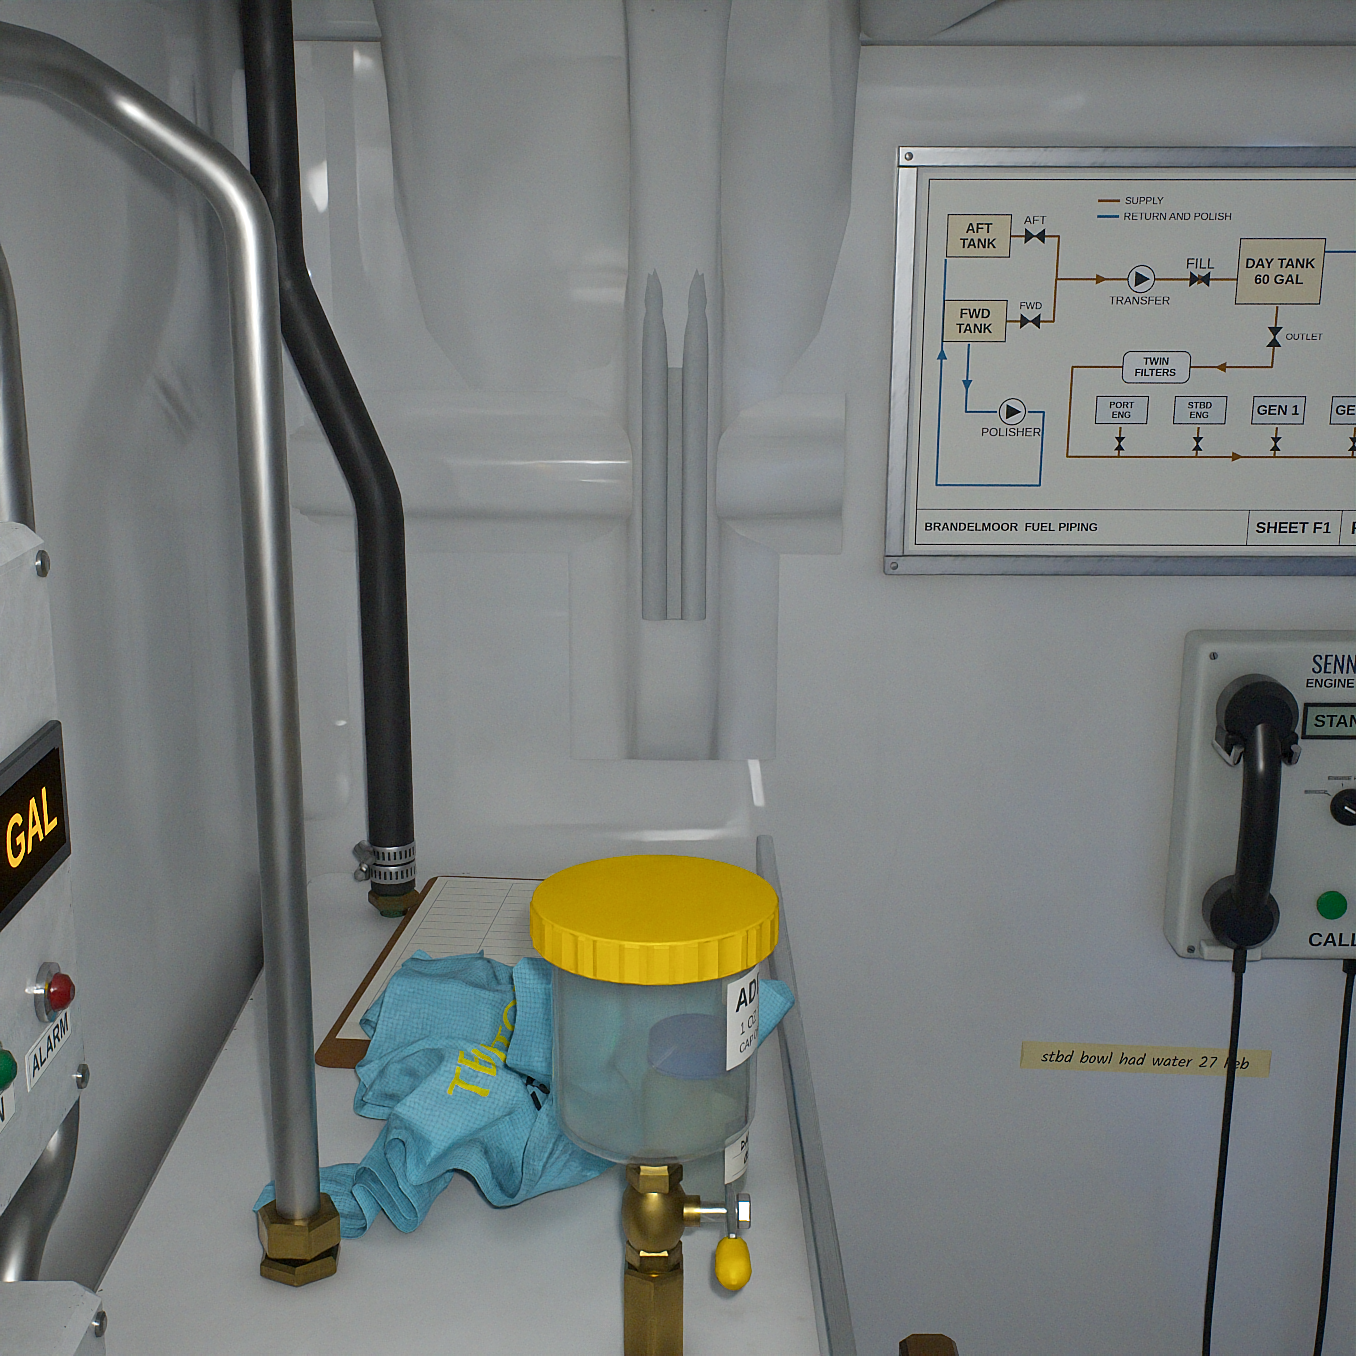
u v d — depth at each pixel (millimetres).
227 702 1276
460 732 1453
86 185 966
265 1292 895
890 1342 1588
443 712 1449
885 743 1458
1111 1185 1554
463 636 1434
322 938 1315
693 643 1373
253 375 800
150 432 1085
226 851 1275
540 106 1267
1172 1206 1559
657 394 1314
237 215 784
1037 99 1341
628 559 1400
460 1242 938
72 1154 756
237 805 1307
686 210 1232
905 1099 1533
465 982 1073
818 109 1283
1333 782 1416
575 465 1362
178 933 1151
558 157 1299
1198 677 1399
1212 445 1396
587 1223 955
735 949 760
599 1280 906
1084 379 1384
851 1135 1541
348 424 1259
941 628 1436
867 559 1422
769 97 1262
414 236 1355
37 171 892
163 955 1117
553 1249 932
